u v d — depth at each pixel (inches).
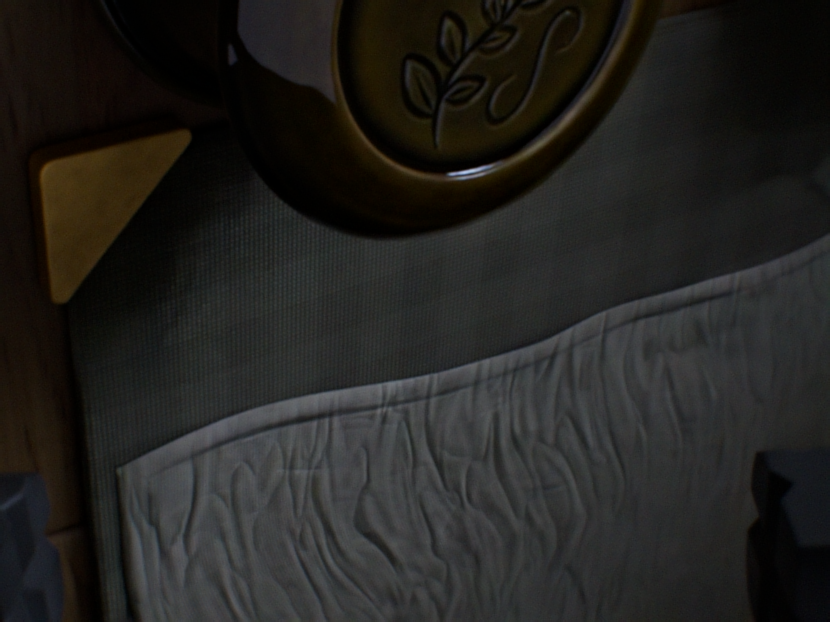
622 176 19.01
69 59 13.93
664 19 18.26
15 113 13.88
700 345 21.90
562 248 19.02
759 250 21.63
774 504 5.06
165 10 13.25
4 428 15.62
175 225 15.27
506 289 18.78
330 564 19.43
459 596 21.50
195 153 14.97
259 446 17.54
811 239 22.30
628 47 13.26
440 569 20.90
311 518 18.75
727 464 24.08
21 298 14.95
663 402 22.09
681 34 18.33
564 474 21.52
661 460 22.86
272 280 16.42
